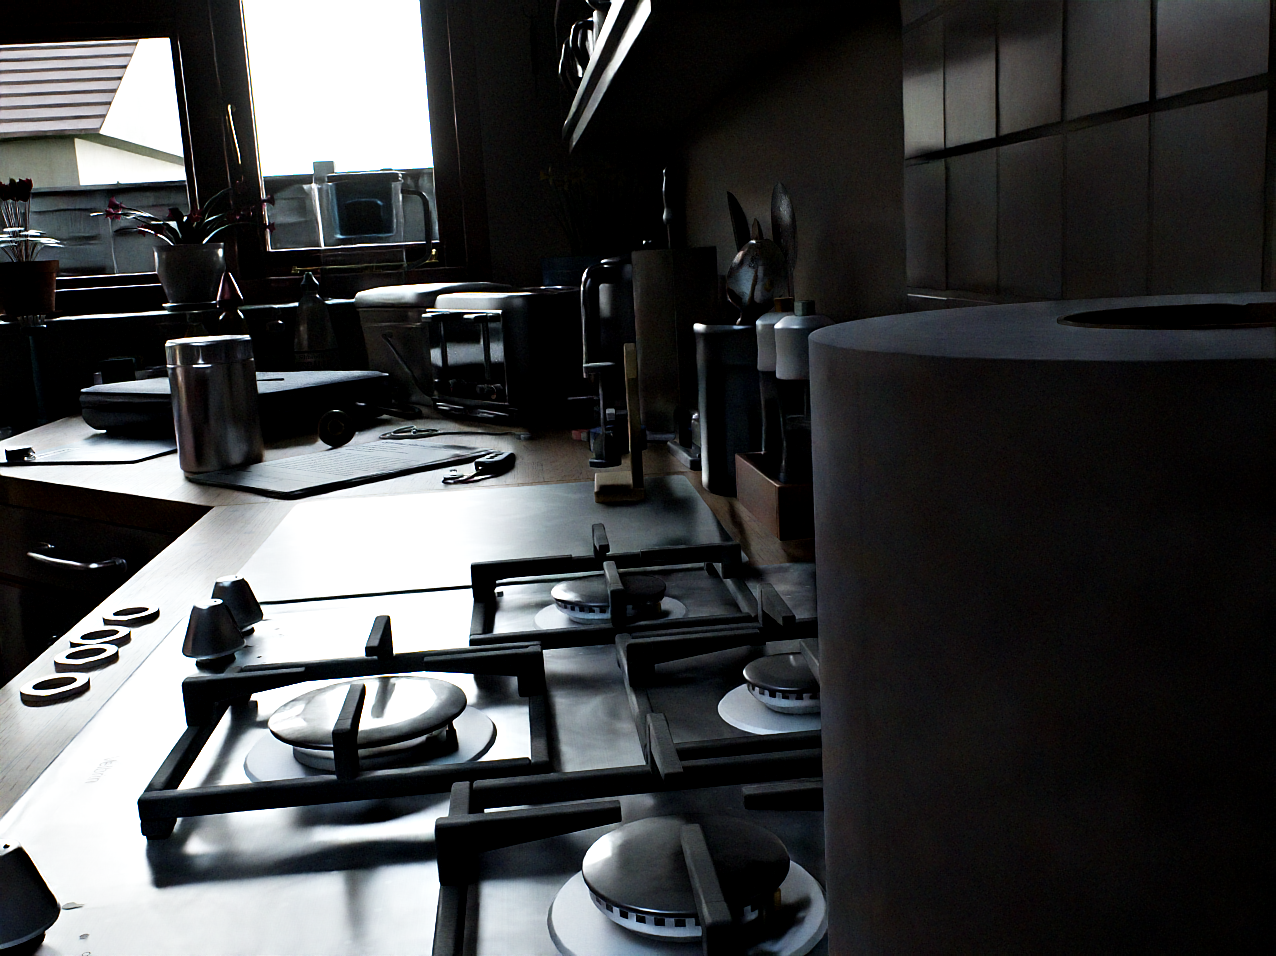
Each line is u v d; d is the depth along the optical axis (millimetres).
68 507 1537
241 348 1552
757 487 1108
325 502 1287
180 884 505
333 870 509
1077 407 147
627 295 1697
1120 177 640
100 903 493
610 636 746
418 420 1941
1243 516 141
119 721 691
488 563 818
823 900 460
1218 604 143
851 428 179
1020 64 753
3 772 644
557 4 2166
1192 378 140
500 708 679
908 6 949
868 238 1129
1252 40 519
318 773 600
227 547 1133
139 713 704
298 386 1834
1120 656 150
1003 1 771
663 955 430
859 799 189
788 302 1123
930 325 209
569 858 508
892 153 1040
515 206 2410
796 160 1387
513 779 538
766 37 1282
